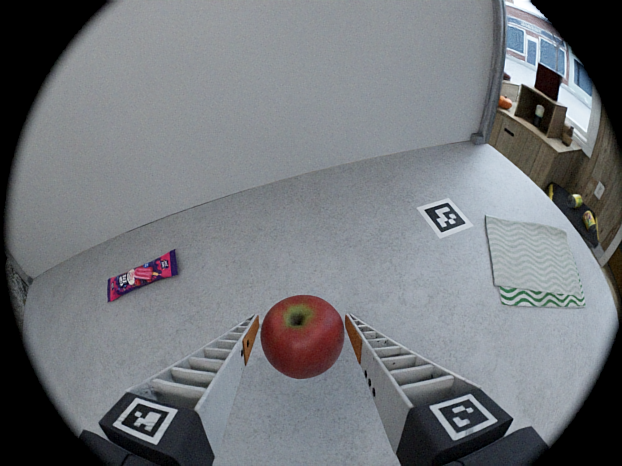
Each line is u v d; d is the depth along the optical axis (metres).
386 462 0.190
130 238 0.507
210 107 0.387
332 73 0.398
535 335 0.244
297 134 0.481
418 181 0.494
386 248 0.392
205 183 0.506
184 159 0.448
